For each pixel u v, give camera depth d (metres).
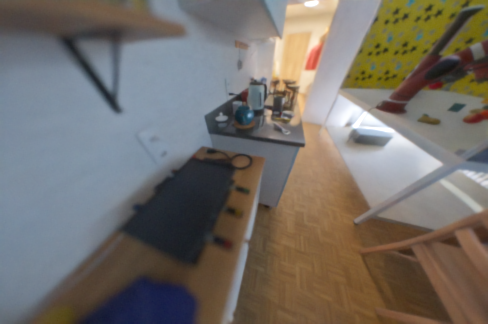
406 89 0.936
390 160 1.482
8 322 0.238
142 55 0.369
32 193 0.237
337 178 1.567
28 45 0.208
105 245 0.348
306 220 1.172
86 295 0.273
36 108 0.225
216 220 0.376
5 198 0.213
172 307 0.242
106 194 0.348
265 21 0.651
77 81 0.263
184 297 0.260
